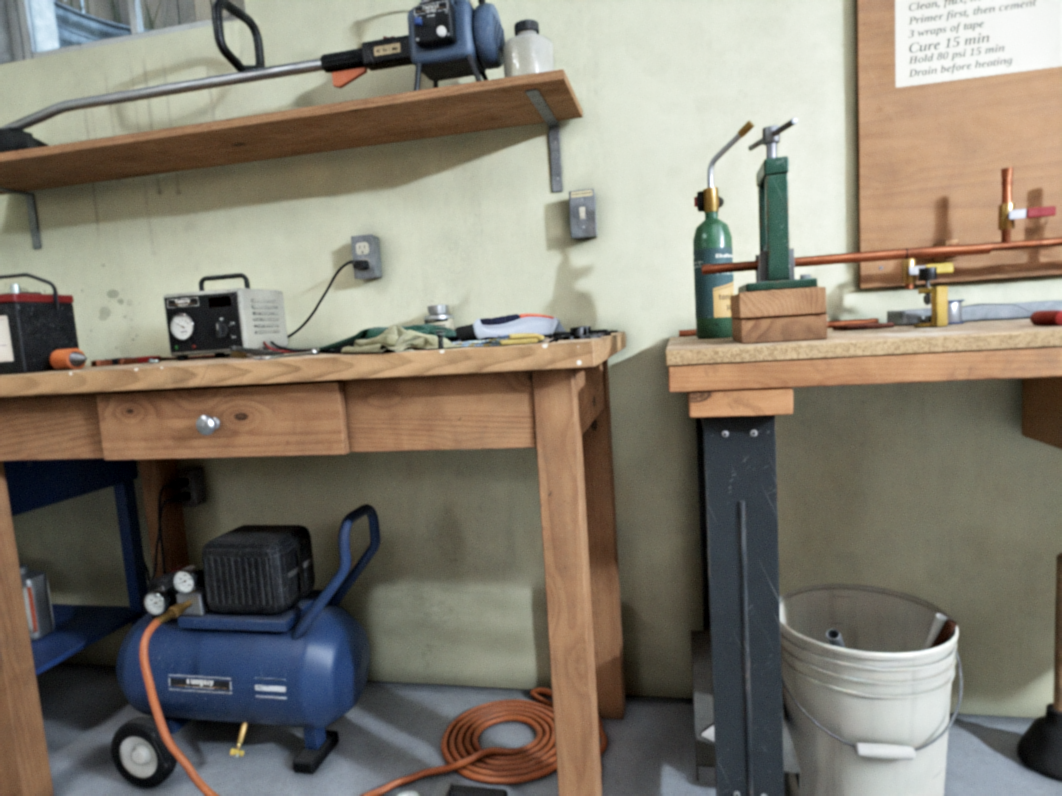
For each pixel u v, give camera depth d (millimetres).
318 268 1740
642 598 1661
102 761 1568
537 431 1063
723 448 1003
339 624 1465
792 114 1459
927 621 1268
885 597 1339
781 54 1449
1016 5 1330
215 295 1491
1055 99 1335
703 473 1577
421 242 1673
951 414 1463
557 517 1073
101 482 1757
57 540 2030
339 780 1445
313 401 1125
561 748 1120
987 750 1405
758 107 1471
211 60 1734
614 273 1581
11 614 1382
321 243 1730
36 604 1737
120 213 1846
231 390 1156
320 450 1133
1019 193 1368
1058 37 1321
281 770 1492
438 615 1787
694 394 972
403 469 1757
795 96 1453
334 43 1659
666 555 1636
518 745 1525
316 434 1131
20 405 1281
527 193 1602
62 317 1382
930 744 1109
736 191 1502
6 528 1379
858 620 1370
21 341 1294
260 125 1435
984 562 1485
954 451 1471
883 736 1120
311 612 1394
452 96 1334
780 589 1587
